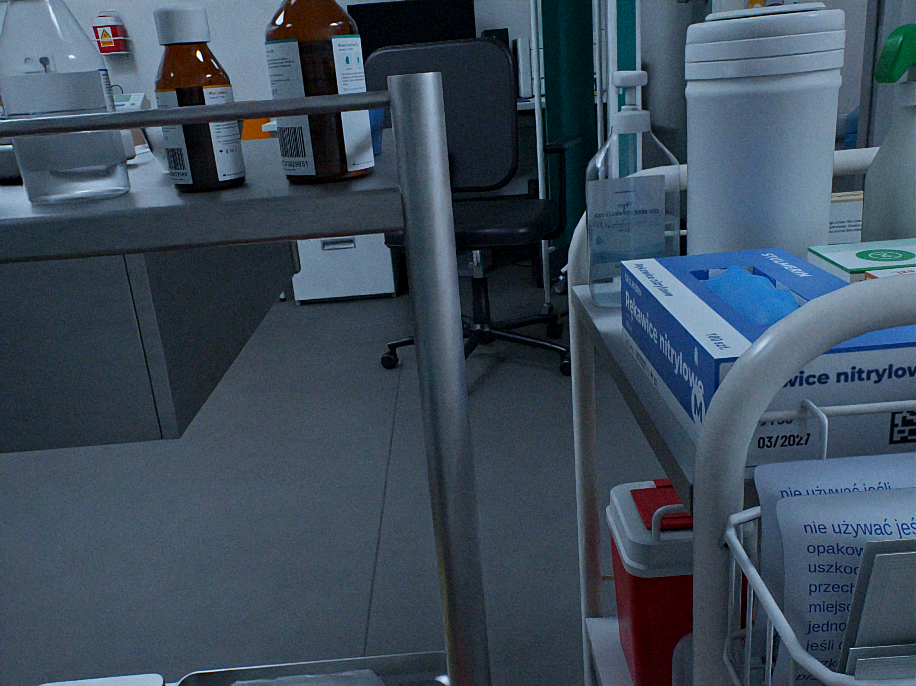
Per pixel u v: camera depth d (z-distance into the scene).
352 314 3.361
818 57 0.642
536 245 3.453
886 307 0.400
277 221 0.408
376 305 3.461
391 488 1.939
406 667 0.976
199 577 1.656
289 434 2.280
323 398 2.513
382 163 0.512
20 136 0.396
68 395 0.460
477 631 0.477
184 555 1.738
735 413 0.416
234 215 0.407
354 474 2.022
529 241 2.346
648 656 0.834
